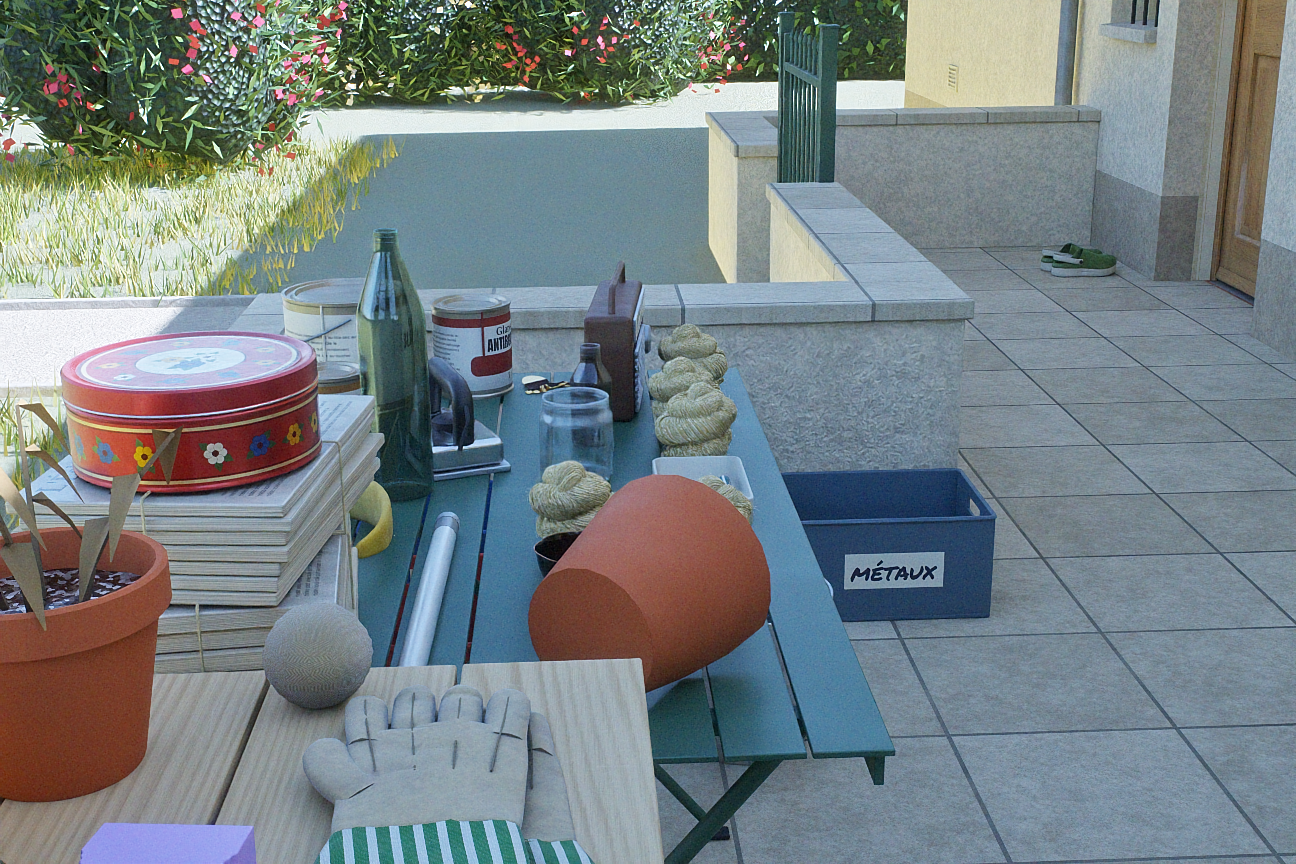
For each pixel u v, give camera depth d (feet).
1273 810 8.189
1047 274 21.324
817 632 4.655
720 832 7.970
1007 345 17.613
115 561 3.169
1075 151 22.897
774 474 6.042
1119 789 8.400
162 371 3.964
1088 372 16.480
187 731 3.210
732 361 10.978
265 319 10.562
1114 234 22.276
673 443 6.060
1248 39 19.636
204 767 3.069
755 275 19.840
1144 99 21.007
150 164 32.313
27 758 2.899
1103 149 22.650
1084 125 22.792
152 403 3.772
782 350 10.974
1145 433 14.429
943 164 22.849
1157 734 8.976
